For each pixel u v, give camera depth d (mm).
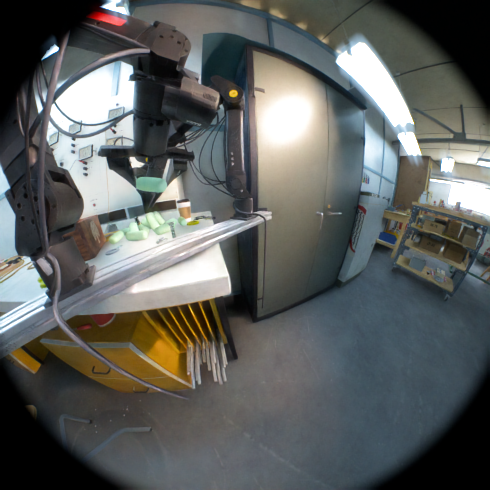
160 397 395
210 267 196
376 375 399
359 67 352
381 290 1049
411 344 447
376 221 987
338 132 555
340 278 1189
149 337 343
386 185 1688
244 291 1076
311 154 561
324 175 639
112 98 288
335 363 563
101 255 237
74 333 53
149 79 66
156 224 394
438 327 407
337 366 542
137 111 88
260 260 706
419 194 1410
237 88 215
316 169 606
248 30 335
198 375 378
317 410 346
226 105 244
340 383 443
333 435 207
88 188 387
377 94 525
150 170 307
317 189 659
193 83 93
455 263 513
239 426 318
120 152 129
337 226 851
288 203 629
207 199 847
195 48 351
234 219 396
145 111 91
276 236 681
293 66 330
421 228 902
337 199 748
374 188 1536
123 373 87
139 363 271
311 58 541
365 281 1239
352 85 727
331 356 613
